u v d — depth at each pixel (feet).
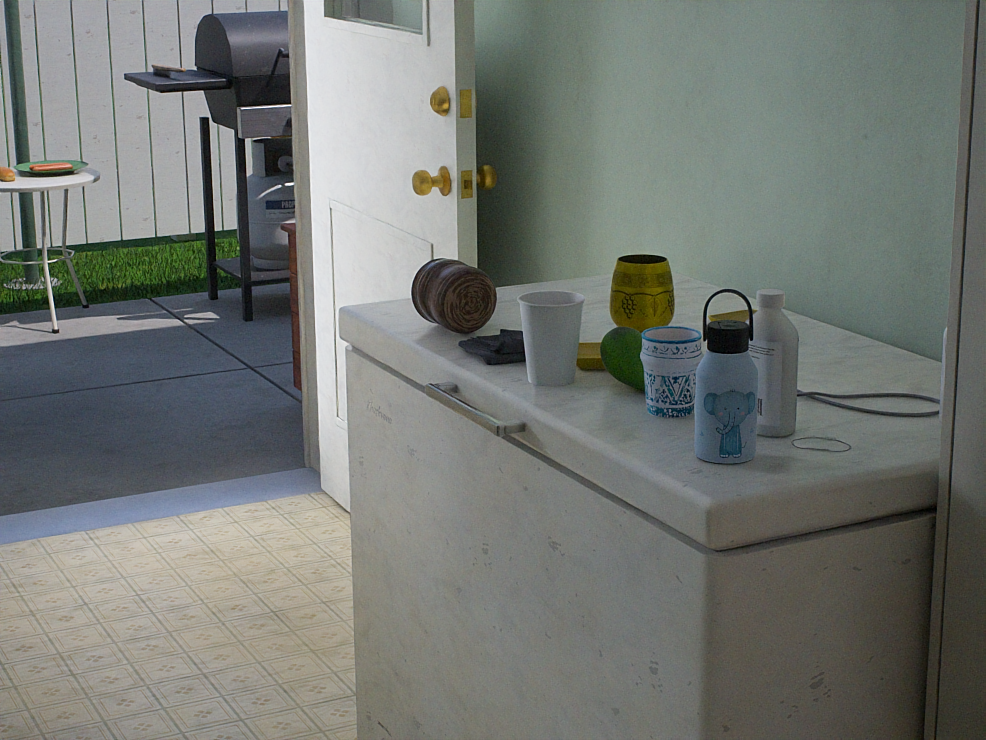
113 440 16.651
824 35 9.014
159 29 24.865
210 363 19.281
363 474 9.310
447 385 8.070
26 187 20.106
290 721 11.043
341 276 14.089
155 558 13.731
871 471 6.638
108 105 24.786
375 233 13.296
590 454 7.044
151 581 13.280
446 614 8.564
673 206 10.472
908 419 7.253
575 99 11.348
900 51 8.513
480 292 8.618
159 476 15.627
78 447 16.455
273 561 13.646
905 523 6.735
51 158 24.601
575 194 11.499
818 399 7.513
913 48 8.428
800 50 9.205
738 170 9.834
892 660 6.863
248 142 25.805
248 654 12.007
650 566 6.772
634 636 6.949
